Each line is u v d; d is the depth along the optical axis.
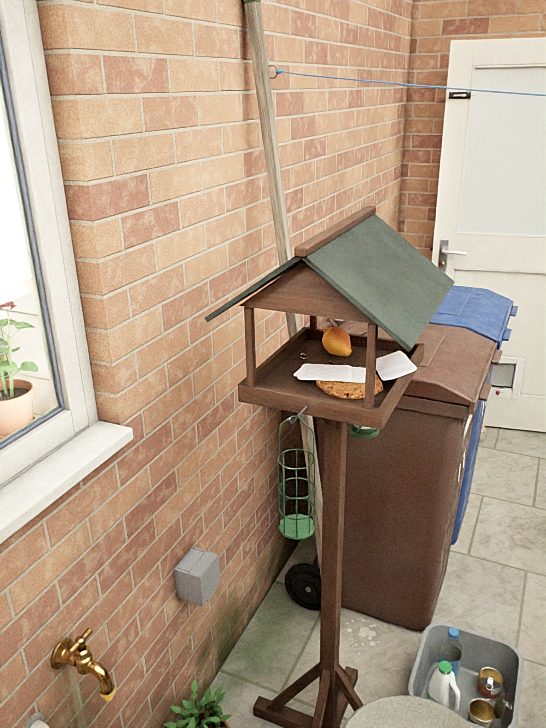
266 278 1.142
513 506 2.928
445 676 1.852
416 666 1.954
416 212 3.435
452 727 1.444
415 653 2.180
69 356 1.289
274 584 2.496
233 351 1.855
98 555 1.396
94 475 1.338
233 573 2.113
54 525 1.246
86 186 1.187
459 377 1.866
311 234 2.291
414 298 1.232
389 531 2.110
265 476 2.244
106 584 1.442
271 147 1.690
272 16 1.755
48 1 1.073
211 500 1.874
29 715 1.265
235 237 1.756
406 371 1.326
